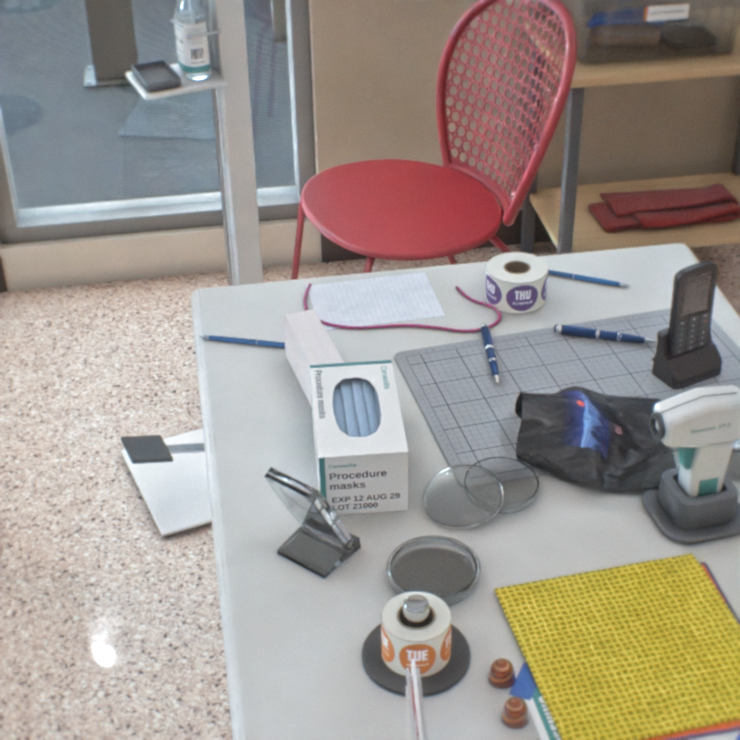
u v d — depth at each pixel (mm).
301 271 3485
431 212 2781
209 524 2661
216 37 2281
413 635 1303
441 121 2965
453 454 1625
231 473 1605
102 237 3402
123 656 2371
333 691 1319
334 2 3145
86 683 2319
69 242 3383
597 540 1496
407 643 1300
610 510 1539
